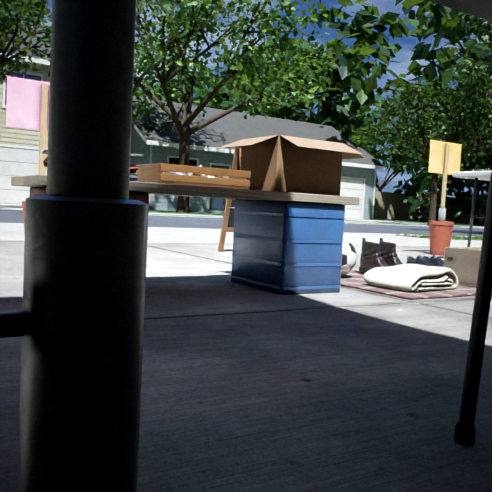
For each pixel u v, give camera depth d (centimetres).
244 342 159.0
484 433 100.9
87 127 27.6
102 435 28.0
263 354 147.1
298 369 135.0
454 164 570.1
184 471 80.6
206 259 393.5
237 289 259.5
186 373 127.1
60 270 27.0
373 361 145.9
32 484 28.1
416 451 91.6
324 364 140.6
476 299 93.6
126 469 29.4
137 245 28.8
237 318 192.5
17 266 300.5
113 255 27.6
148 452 86.1
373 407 111.3
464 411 95.3
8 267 294.4
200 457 85.3
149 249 450.8
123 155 28.9
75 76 27.4
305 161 257.9
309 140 254.5
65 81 27.5
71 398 27.4
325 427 99.8
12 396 106.9
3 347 140.6
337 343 163.7
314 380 127.0
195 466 82.3
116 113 28.2
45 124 369.9
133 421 29.6
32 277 27.7
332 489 77.7
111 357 28.0
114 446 28.5
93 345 27.5
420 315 217.0
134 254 28.6
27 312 28.1
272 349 152.8
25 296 28.2
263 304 223.0
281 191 252.5
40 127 368.6
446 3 93.2
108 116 27.9
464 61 1293.4
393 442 94.8
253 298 236.3
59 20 27.6
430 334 183.0
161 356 140.0
